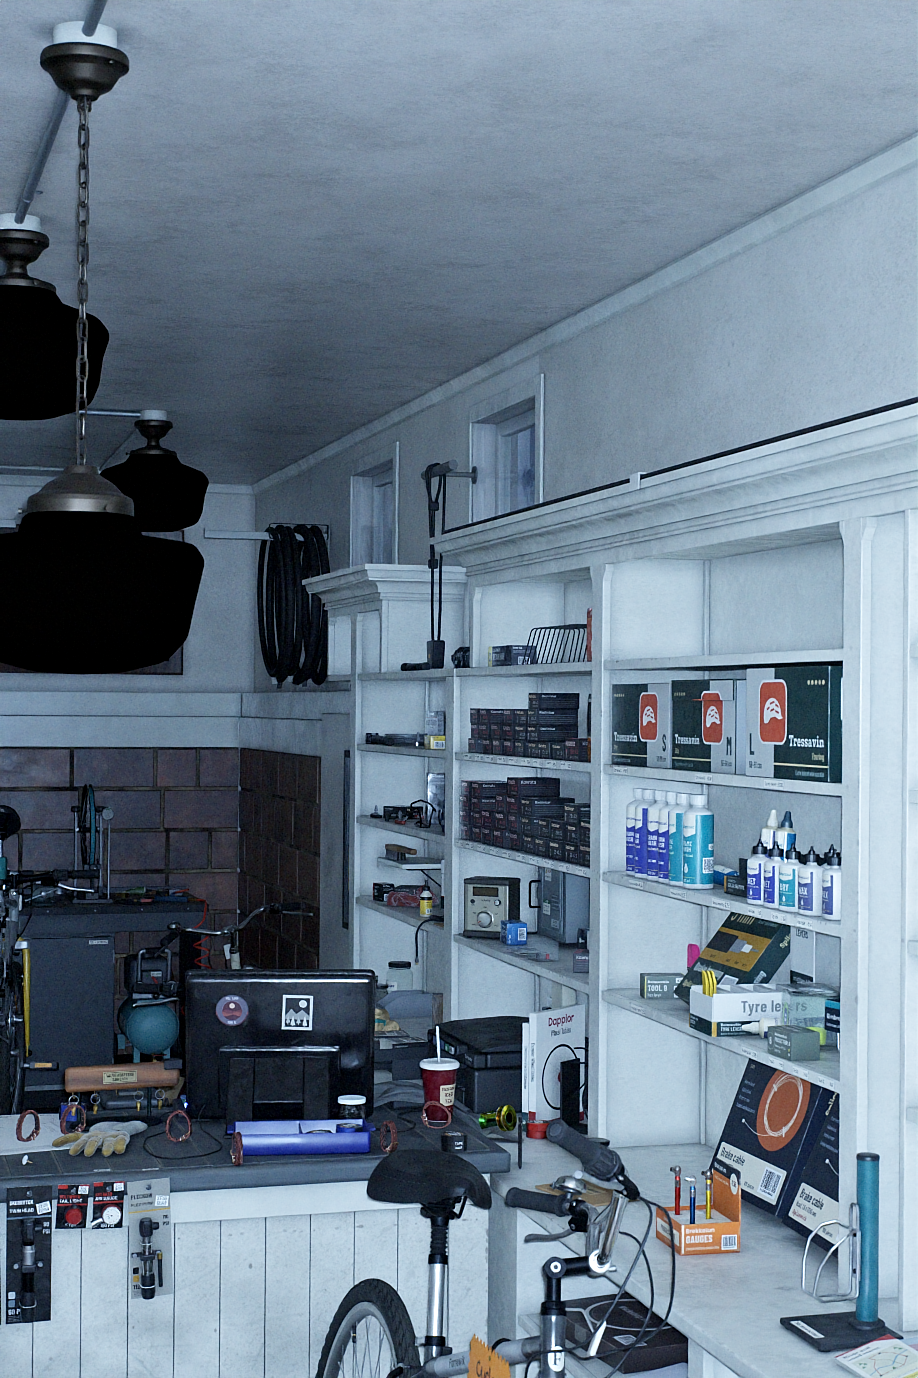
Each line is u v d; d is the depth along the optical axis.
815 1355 3.267
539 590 5.811
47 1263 4.156
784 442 3.637
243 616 10.272
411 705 7.163
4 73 3.582
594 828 4.800
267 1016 4.680
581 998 5.664
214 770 10.168
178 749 10.116
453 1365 3.504
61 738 9.946
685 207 4.499
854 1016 3.562
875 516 3.533
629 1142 4.807
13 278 4.571
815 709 3.734
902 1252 3.398
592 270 5.157
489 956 5.979
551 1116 5.002
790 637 4.435
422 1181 3.701
